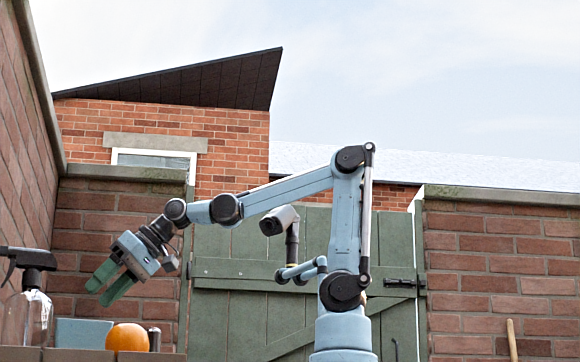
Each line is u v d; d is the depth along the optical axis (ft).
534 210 11.199
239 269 10.342
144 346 3.965
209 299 10.247
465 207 11.088
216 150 28.847
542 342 10.561
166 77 29.637
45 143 9.404
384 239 10.801
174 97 31.085
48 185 9.812
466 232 10.976
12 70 7.475
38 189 9.187
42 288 9.839
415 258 10.800
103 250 10.289
